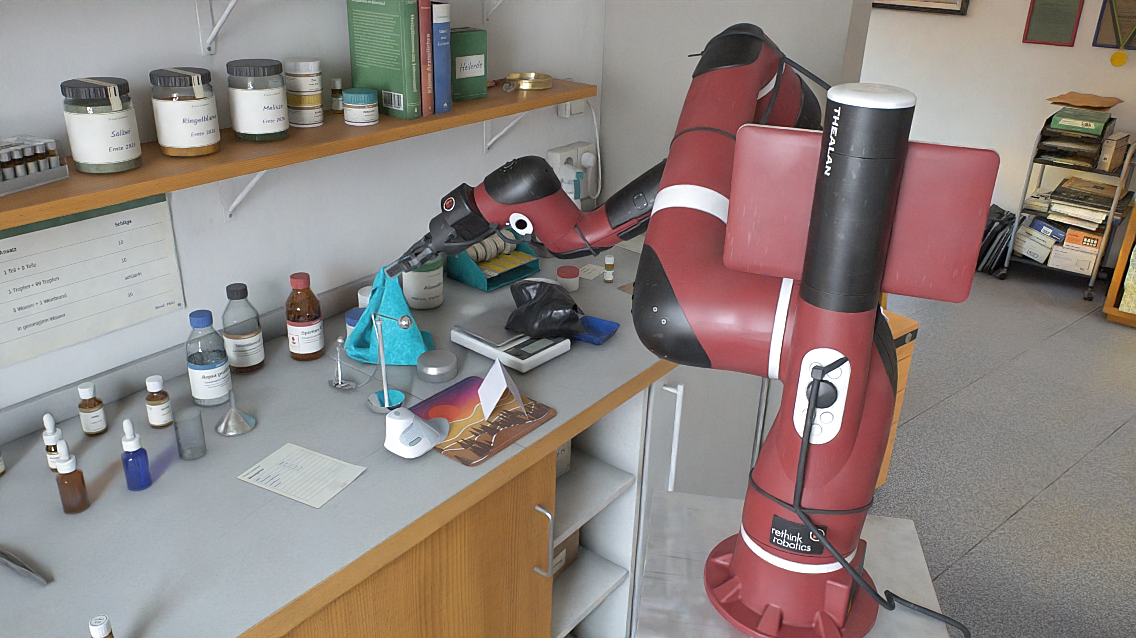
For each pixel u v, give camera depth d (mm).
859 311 912
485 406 1451
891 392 996
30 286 1311
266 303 1661
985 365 3659
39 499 1212
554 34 2111
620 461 1811
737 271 1038
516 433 1395
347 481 1270
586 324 1761
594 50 2252
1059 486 2887
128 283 1431
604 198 2424
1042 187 4676
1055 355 3764
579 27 2179
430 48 1586
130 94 1356
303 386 1516
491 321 1687
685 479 1995
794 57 1981
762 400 2254
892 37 4903
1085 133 4103
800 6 1938
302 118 1507
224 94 1479
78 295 1372
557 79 2016
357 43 1613
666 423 1836
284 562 1112
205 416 1419
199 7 1401
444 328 1740
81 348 1403
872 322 930
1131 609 2377
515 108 1766
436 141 1898
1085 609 2372
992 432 3180
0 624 1004
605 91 2315
